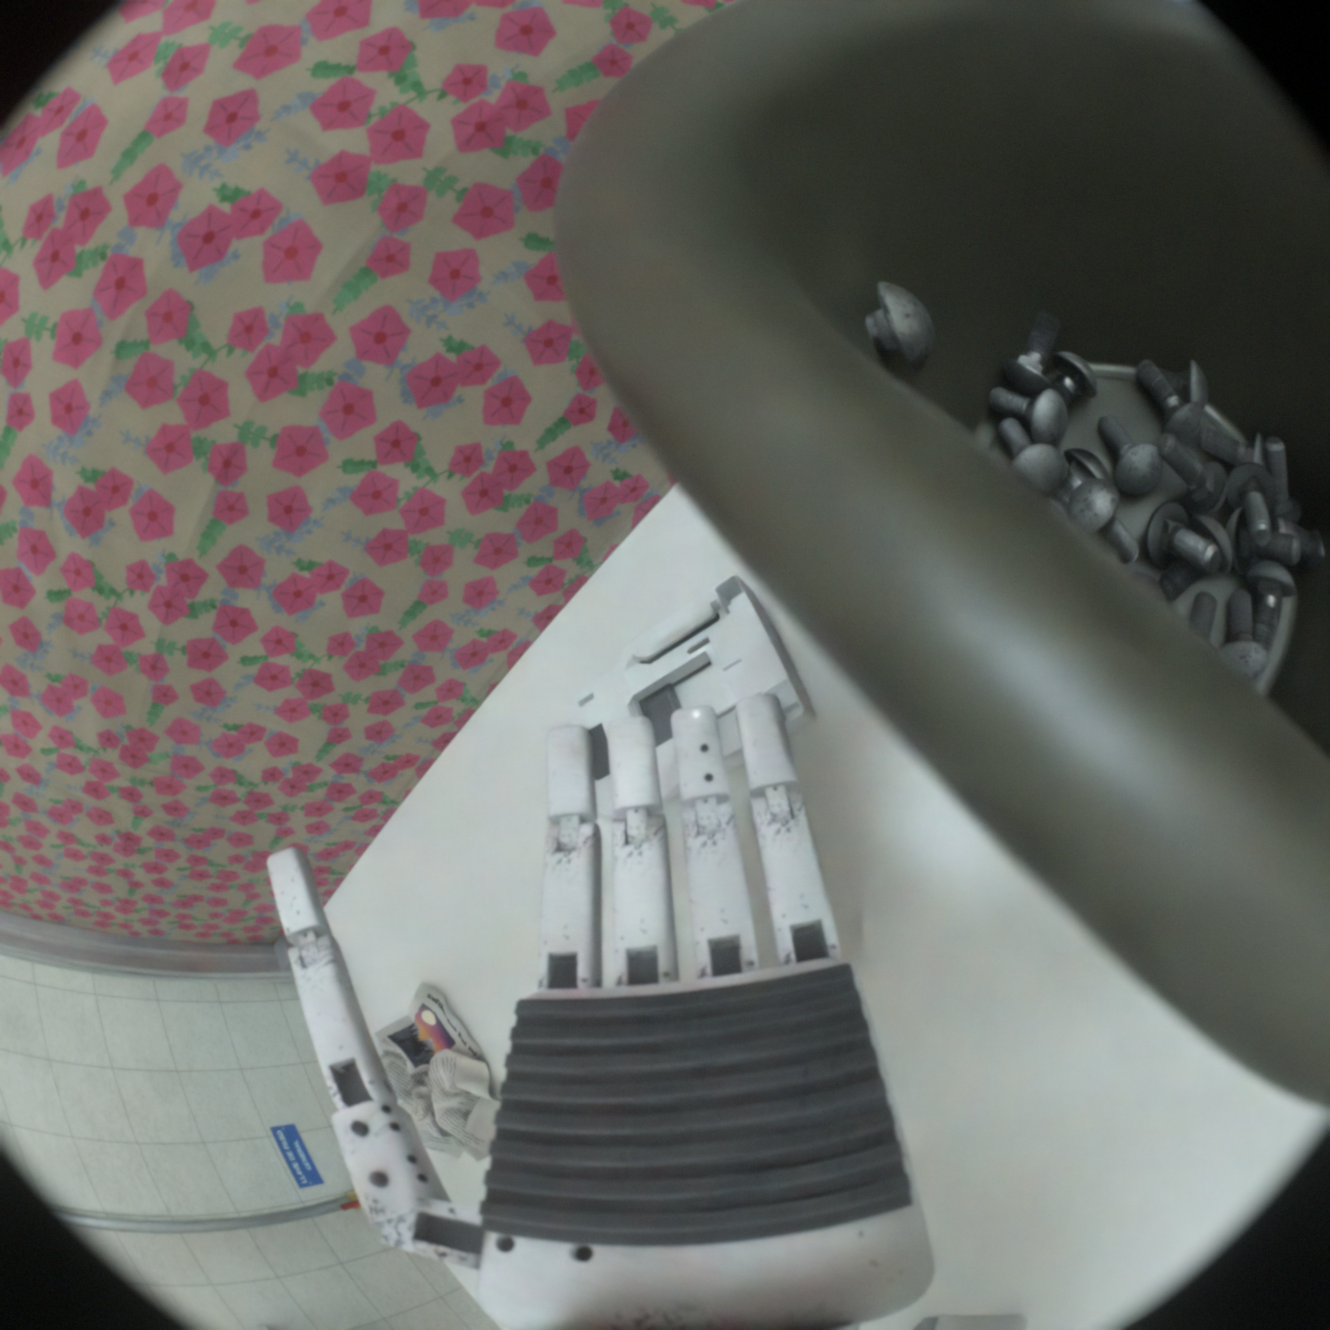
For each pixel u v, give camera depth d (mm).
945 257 163
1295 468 109
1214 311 117
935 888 207
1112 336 185
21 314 59
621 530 350
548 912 128
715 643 267
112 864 247
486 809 362
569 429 275
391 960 385
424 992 343
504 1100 75
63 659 158
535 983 303
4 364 64
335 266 152
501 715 376
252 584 223
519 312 213
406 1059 310
